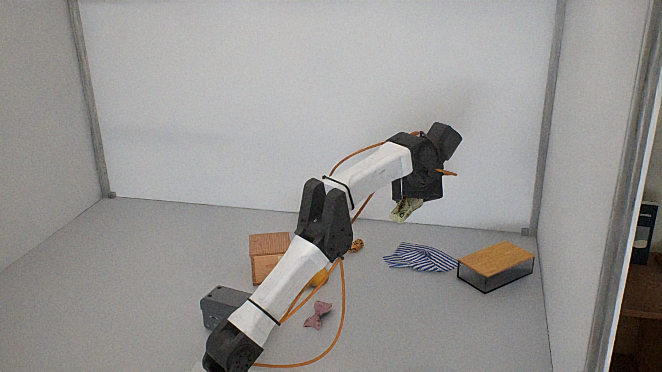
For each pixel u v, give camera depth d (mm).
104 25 1799
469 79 1623
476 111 1651
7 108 1582
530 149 1657
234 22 1707
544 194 1614
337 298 1468
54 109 1756
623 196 704
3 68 1559
